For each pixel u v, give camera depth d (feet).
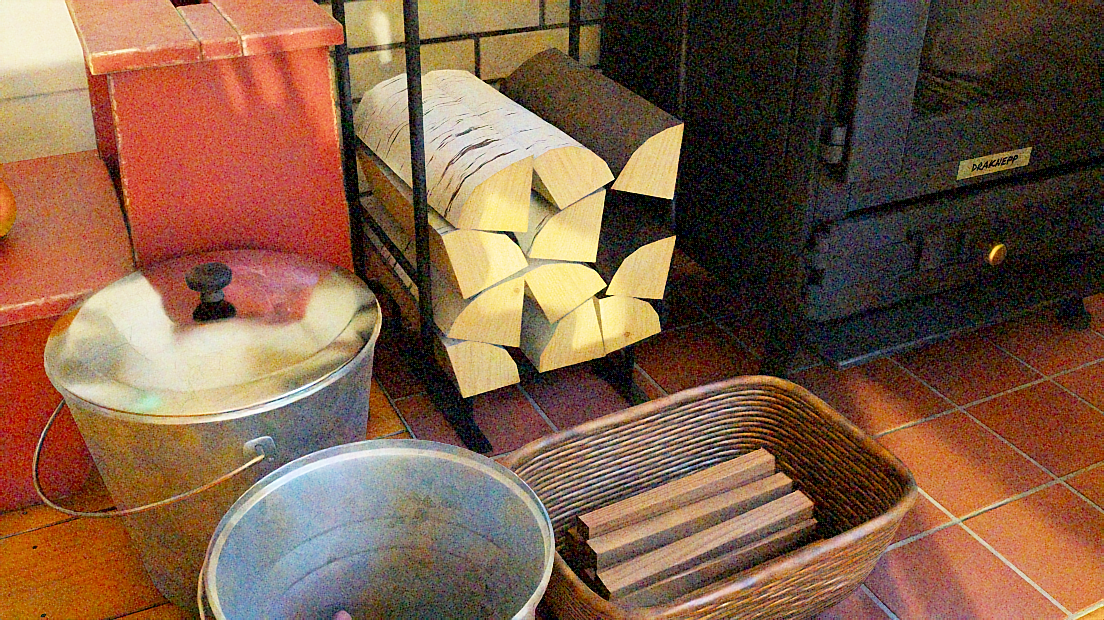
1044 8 3.546
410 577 2.894
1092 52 4.134
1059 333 4.634
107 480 2.947
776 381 3.571
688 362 4.391
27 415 3.419
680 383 4.256
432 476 2.762
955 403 4.166
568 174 3.504
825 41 3.262
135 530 3.030
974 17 3.419
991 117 3.604
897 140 3.451
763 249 3.764
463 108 3.754
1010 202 3.909
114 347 2.806
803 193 3.520
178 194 3.316
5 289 3.258
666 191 3.749
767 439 3.641
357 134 4.026
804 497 3.349
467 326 3.569
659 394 4.187
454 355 3.599
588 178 3.549
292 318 2.930
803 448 3.541
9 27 4.257
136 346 2.798
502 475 2.673
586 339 3.864
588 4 5.295
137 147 3.193
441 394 4.130
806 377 4.306
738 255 3.914
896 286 3.832
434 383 3.742
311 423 2.841
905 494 3.068
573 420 4.029
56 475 3.561
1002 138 3.678
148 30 3.159
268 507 2.611
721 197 3.933
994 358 4.449
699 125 3.992
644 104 3.802
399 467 2.762
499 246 3.479
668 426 3.509
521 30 5.223
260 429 2.738
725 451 3.652
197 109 3.222
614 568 3.071
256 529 2.581
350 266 3.705
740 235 3.875
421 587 2.906
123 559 3.367
